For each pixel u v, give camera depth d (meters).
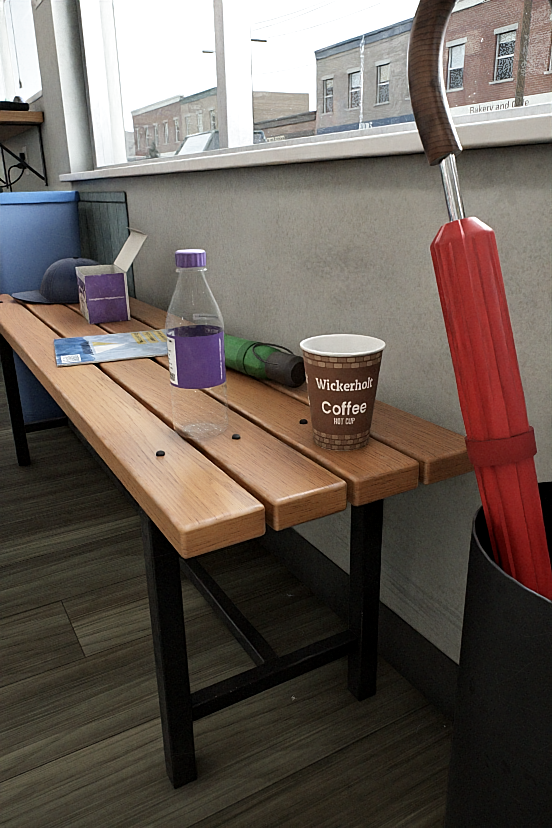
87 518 1.493
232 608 0.975
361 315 0.917
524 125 0.591
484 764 0.461
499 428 0.453
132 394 0.916
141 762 0.853
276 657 0.873
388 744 0.871
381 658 1.029
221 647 1.063
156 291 1.659
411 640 0.951
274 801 0.794
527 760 0.423
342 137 1.008
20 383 2.030
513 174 0.652
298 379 0.878
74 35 2.088
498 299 0.448
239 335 1.278
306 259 1.016
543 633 0.391
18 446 1.770
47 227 1.914
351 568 0.891
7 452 1.884
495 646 0.429
